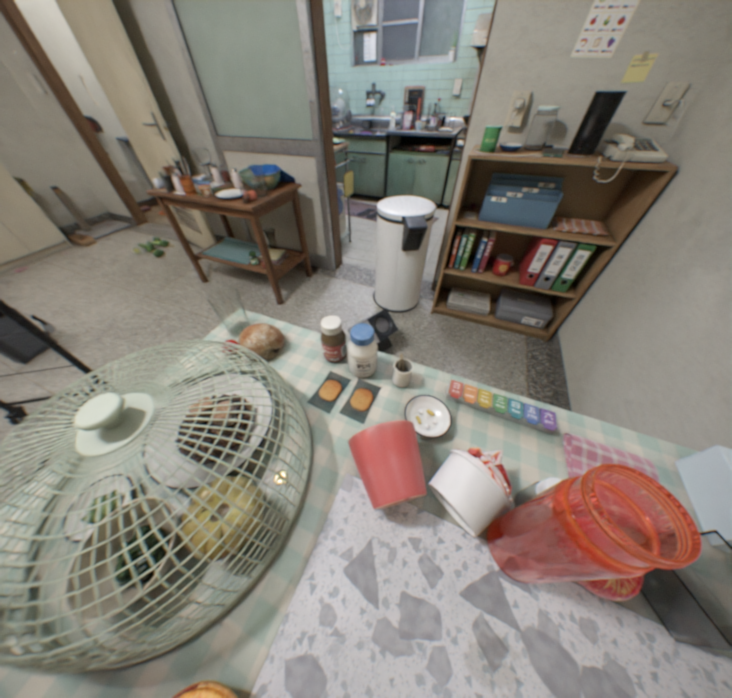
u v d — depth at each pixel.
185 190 1.564
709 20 0.881
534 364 1.499
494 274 1.532
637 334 0.920
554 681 0.263
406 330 1.723
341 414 0.482
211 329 1.766
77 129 2.456
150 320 1.846
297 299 1.995
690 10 0.883
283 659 0.276
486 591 0.310
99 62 1.777
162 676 0.271
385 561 0.331
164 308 1.944
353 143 3.187
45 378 1.490
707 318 0.691
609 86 1.055
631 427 0.828
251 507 0.318
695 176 0.873
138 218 3.088
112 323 1.830
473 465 0.330
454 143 2.926
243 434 0.434
